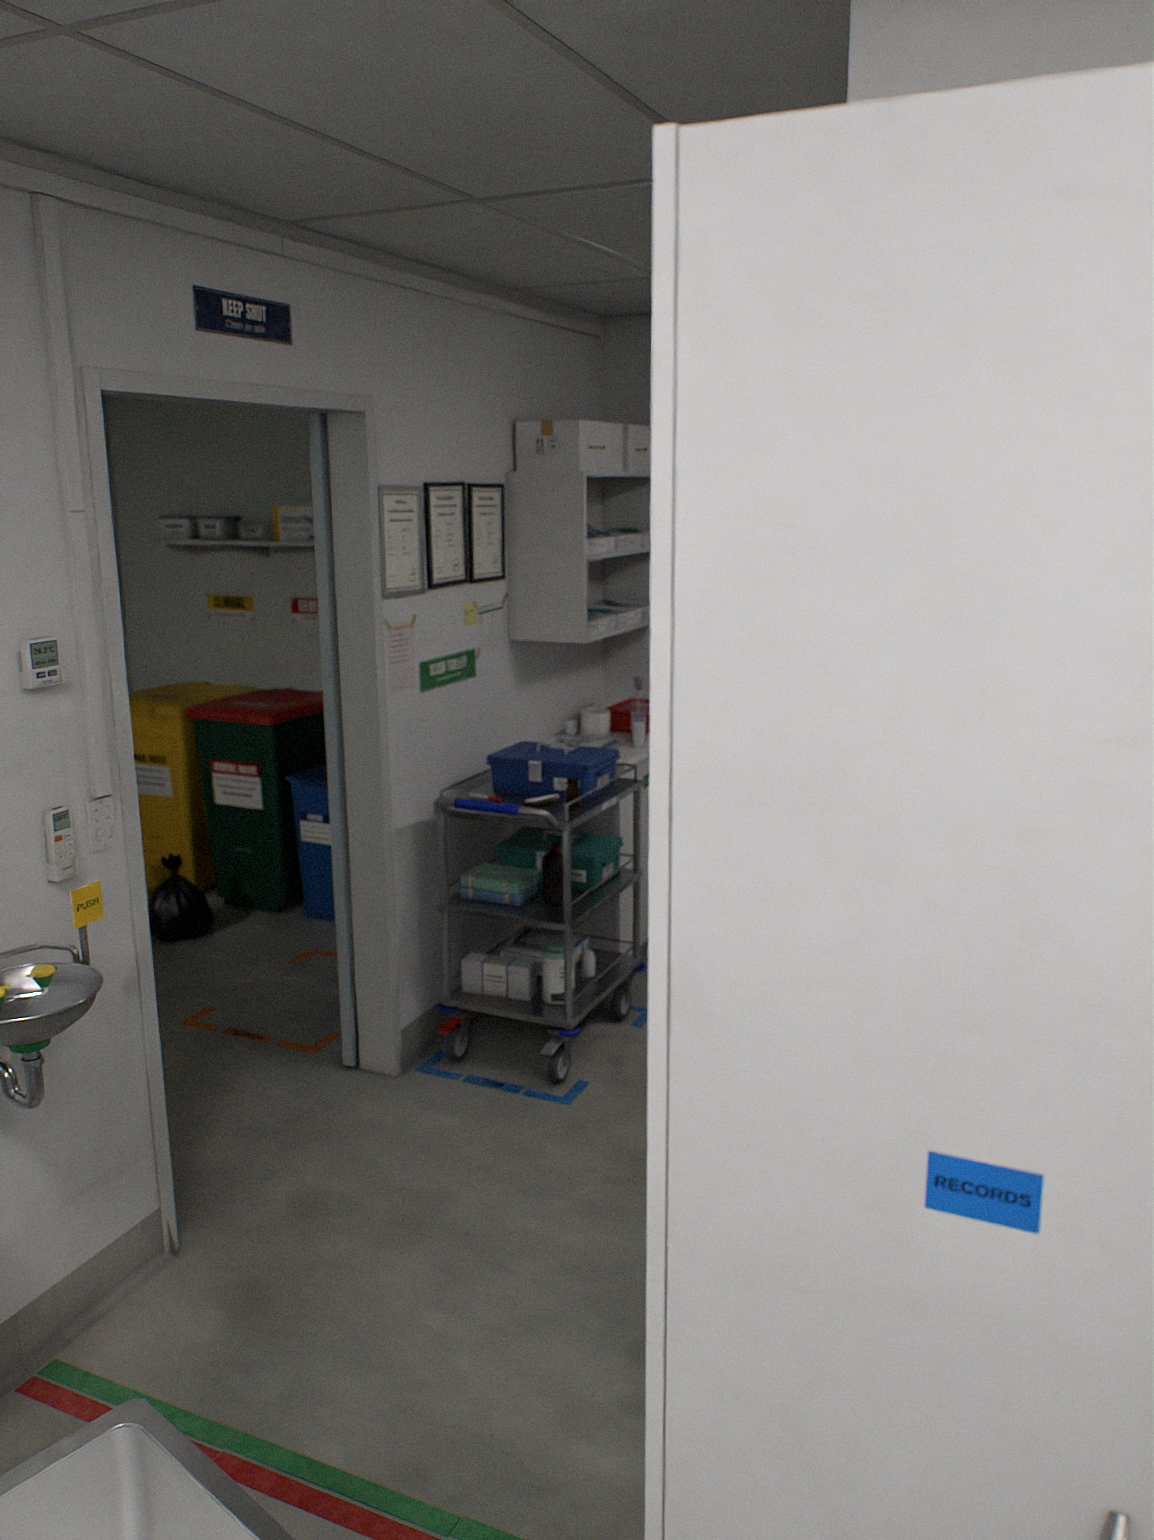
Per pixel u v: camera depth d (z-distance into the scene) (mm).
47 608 2502
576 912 3808
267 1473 2331
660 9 1706
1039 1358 958
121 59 1885
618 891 4035
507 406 4195
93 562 2601
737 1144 1032
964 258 818
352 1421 2461
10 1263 2562
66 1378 2584
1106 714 840
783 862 962
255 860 5366
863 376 861
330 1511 2243
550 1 1674
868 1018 959
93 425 2559
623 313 4750
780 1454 1078
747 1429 1088
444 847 3849
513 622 4325
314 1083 3854
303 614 5736
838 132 835
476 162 2507
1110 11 1259
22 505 2424
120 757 2709
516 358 4224
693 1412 1108
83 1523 1732
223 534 5568
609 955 4308
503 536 4220
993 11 1303
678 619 957
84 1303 2760
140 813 5591
